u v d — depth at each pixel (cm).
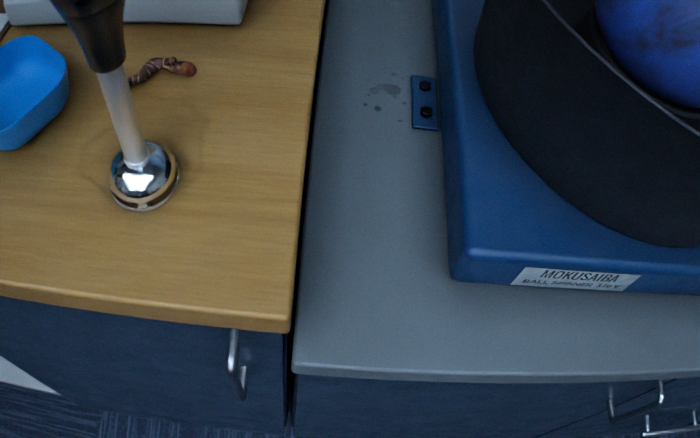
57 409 111.3
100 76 29.9
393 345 50.4
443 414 80.4
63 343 57.2
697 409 92.7
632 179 44.0
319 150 59.3
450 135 56.8
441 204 58.2
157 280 37.7
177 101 45.2
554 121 46.3
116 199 39.7
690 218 45.1
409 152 60.7
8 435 105.4
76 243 38.0
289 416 120.1
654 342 53.8
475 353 51.0
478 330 52.1
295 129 45.3
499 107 53.3
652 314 55.4
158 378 67.9
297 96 47.0
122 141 35.5
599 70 38.7
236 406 81.0
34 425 108.2
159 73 46.5
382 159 59.8
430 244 55.8
